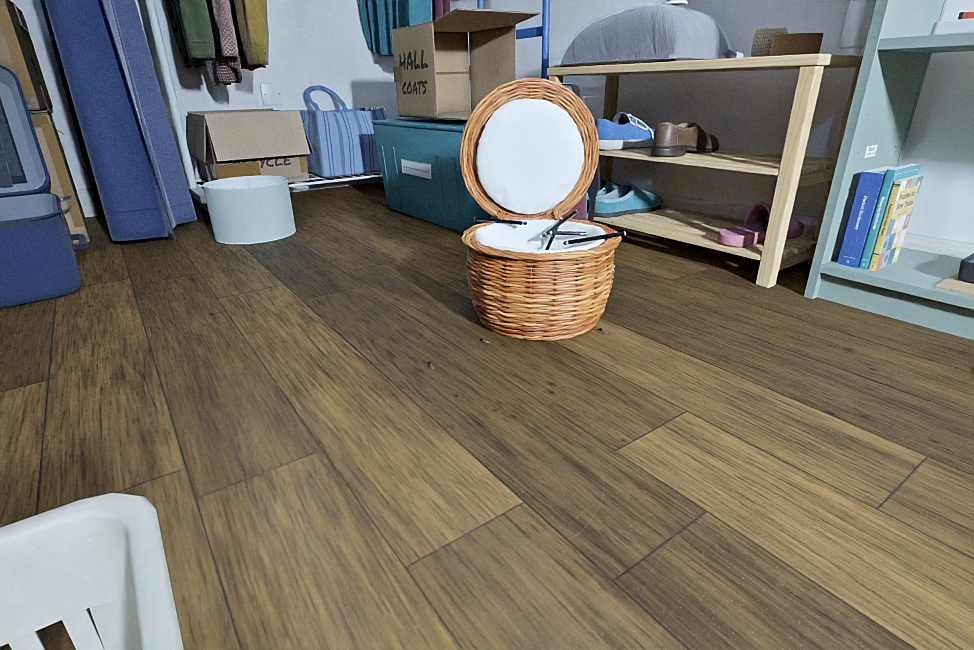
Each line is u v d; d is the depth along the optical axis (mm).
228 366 903
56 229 1179
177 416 766
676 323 1034
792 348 929
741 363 883
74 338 1017
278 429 732
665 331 1002
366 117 2206
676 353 919
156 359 931
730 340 962
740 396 790
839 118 1271
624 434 709
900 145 1148
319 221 1892
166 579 205
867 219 1046
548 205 1088
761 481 621
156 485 631
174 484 633
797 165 1097
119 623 258
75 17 1365
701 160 1276
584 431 717
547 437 706
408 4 1991
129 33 1551
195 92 2113
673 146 1329
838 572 503
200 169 2119
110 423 752
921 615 461
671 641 444
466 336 996
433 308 1125
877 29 932
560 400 788
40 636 456
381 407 779
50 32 1646
